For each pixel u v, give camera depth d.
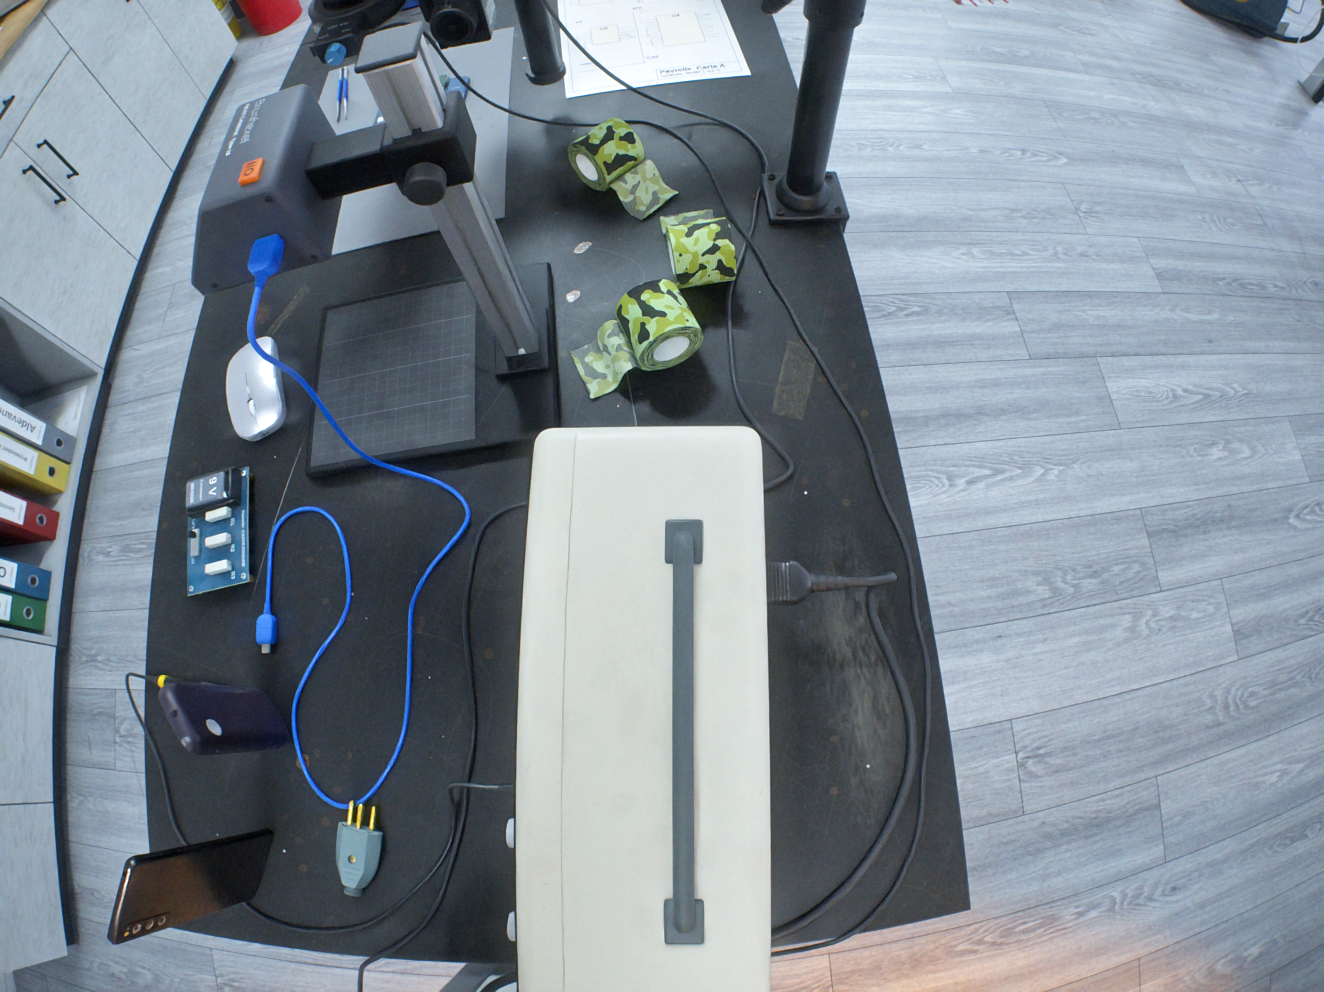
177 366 1.386
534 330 0.508
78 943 0.925
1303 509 1.260
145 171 1.407
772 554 0.479
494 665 0.453
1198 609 1.190
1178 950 0.963
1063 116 1.658
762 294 0.550
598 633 0.300
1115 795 1.077
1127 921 0.993
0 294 0.946
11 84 0.856
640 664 0.295
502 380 0.510
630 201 0.578
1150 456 1.301
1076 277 1.452
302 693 0.443
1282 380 1.375
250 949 0.969
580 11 0.697
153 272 1.495
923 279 1.437
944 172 1.553
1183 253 1.496
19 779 0.892
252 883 0.385
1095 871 1.031
